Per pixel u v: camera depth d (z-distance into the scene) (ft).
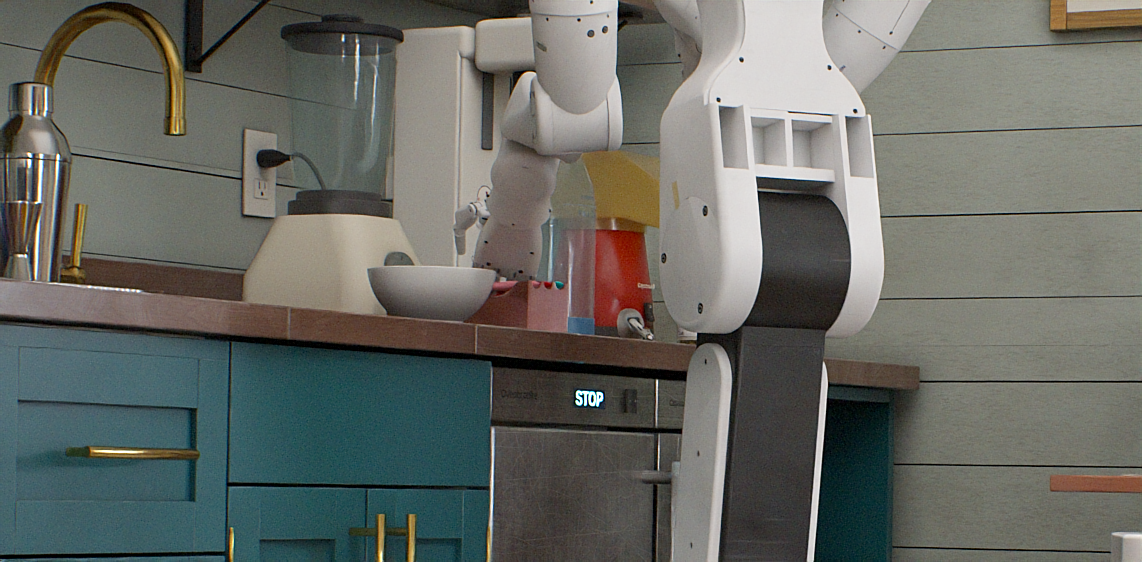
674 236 11.934
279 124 15.051
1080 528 15.762
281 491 11.617
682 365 13.999
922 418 16.142
